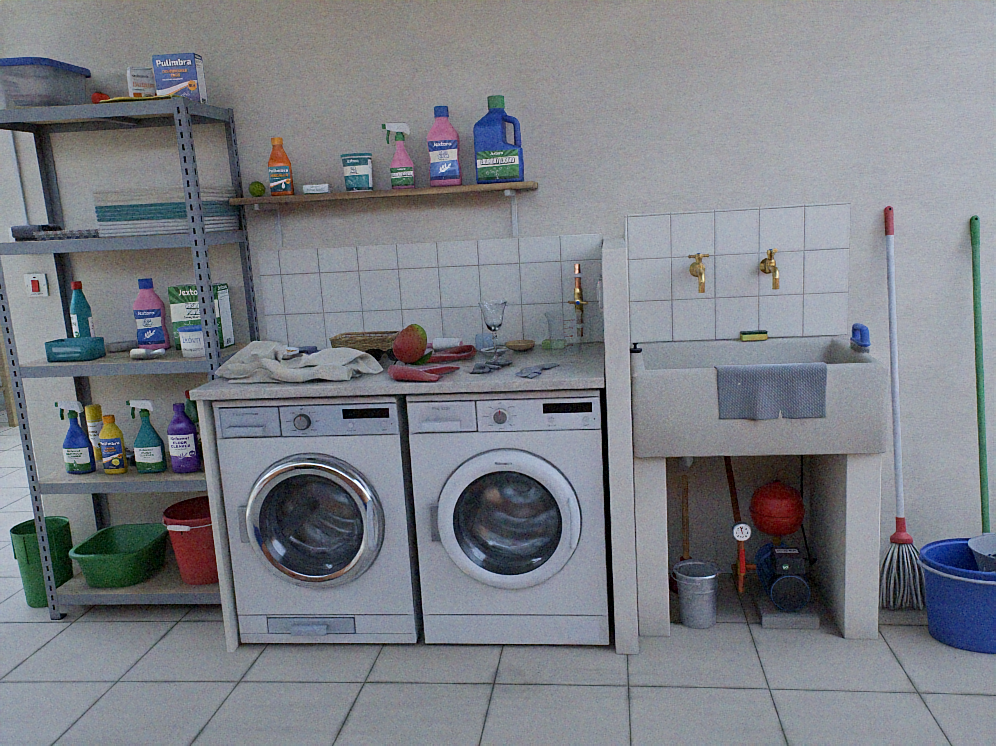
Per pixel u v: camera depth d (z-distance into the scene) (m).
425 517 2.784
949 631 2.711
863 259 3.032
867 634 2.780
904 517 2.966
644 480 2.766
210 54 3.158
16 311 3.448
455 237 3.184
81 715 2.618
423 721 2.471
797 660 2.681
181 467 3.163
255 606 2.920
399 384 2.634
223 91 3.179
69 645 3.057
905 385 3.100
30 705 2.694
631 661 2.723
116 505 3.568
